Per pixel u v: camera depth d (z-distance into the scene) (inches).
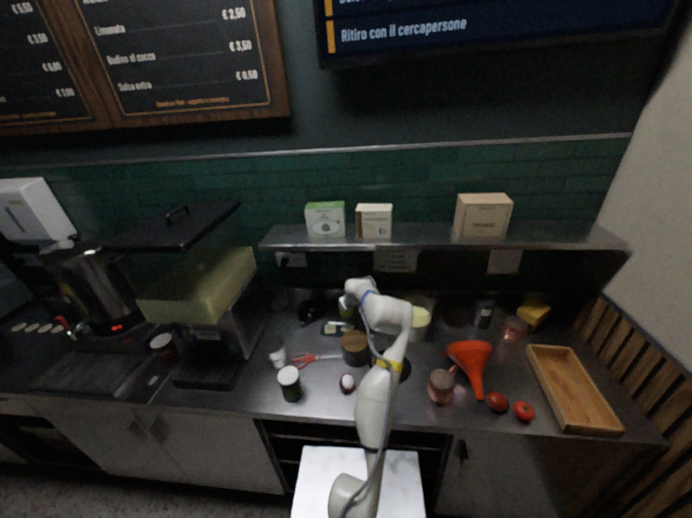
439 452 42.46
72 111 42.36
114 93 40.31
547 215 43.49
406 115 38.69
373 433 23.63
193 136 43.59
